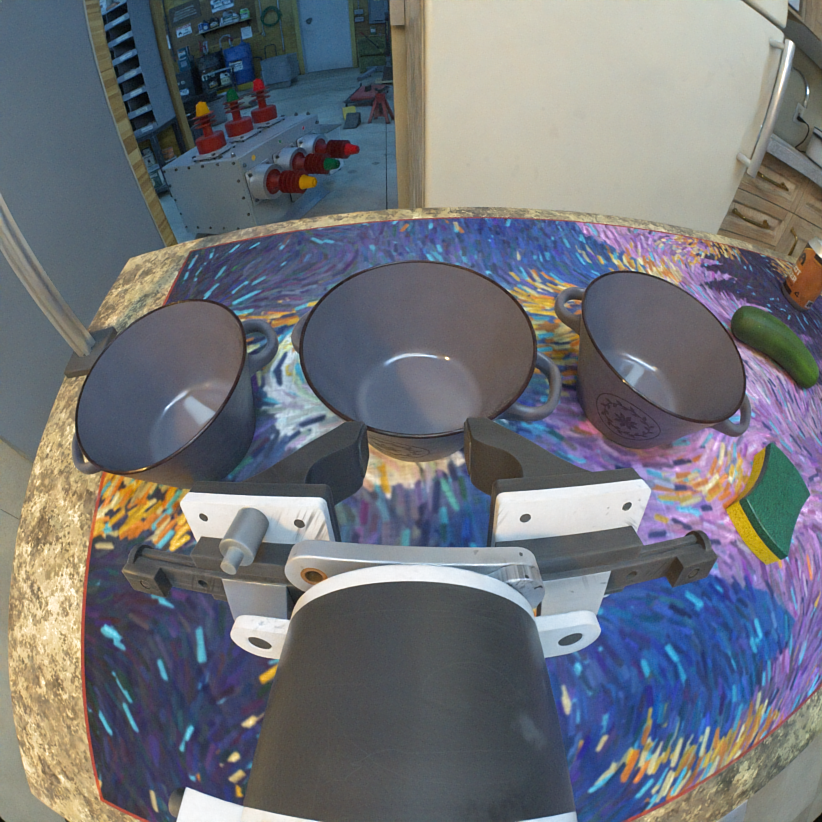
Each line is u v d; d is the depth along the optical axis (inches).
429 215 17.26
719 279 15.27
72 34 14.51
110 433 8.53
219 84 196.78
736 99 13.44
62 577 7.80
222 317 9.58
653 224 17.95
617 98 16.41
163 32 51.48
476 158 21.28
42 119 17.95
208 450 7.90
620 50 13.38
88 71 21.06
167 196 85.69
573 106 17.49
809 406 10.71
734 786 3.49
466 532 9.09
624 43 12.87
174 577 3.52
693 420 7.06
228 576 3.45
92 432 7.79
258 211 56.91
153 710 6.05
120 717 5.67
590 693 6.57
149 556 3.62
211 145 46.97
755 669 5.79
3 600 19.21
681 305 9.89
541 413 8.10
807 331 13.52
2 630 17.31
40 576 7.64
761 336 11.37
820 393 11.09
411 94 28.58
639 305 10.65
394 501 9.59
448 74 16.32
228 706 6.49
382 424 10.53
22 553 7.95
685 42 11.28
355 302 10.14
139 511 9.26
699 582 7.74
